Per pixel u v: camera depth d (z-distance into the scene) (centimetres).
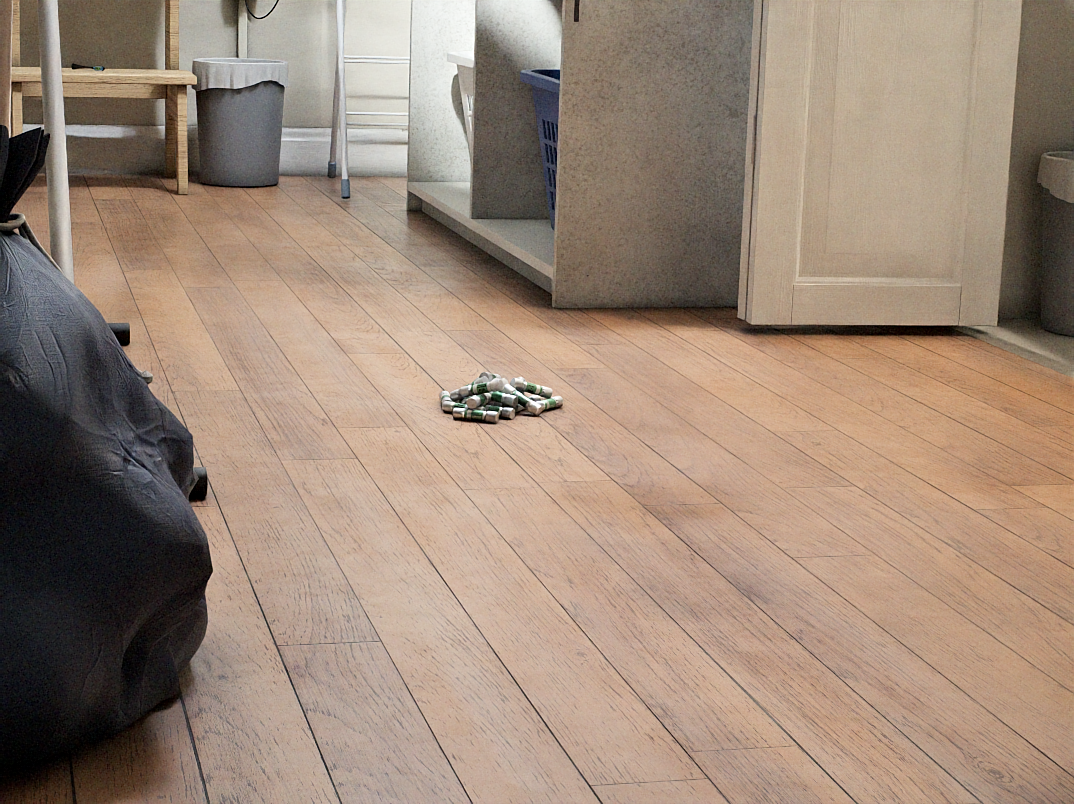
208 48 503.6
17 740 143.1
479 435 247.9
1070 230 323.3
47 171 230.0
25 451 143.5
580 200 334.1
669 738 154.6
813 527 212.9
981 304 323.3
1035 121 335.5
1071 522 218.2
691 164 337.0
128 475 149.0
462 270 372.6
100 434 148.6
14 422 143.3
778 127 312.9
